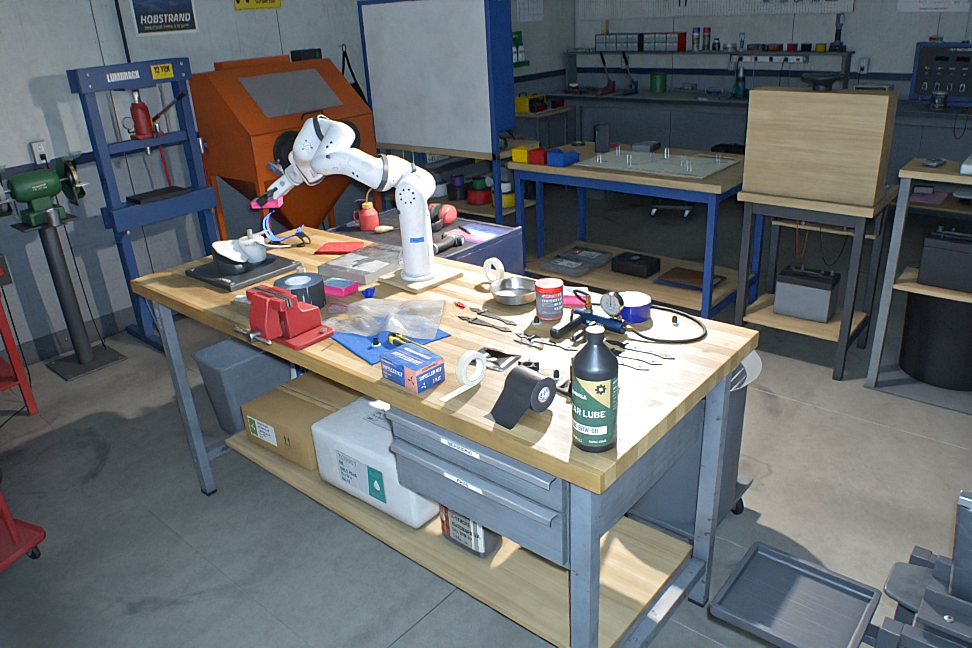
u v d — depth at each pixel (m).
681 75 6.633
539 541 1.494
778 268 4.720
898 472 2.649
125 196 4.202
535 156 4.017
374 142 4.606
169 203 4.031
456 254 2.526
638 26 6.742
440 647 2.045
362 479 2.309
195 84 4.126
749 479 2.479
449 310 2.028
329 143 2.187
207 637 2.118
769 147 3.167
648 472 1.697
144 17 4.044
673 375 1.602
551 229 5.834
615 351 1.725
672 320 1.856
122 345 4.176
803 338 3.742
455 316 1.985
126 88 3.712
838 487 2.595
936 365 3.145
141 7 4.018
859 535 2.354
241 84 4.109
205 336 4.228
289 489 2.790
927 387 3.179
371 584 2.294
